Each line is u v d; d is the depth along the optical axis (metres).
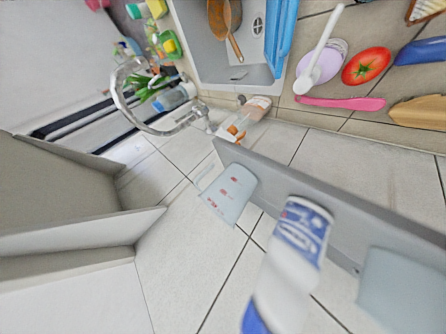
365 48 0.195
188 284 0.182
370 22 0.176
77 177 0.280
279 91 0.338
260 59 0.506
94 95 2.143
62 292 0.217
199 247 0.211
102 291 0.205
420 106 0.180
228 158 0.194
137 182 0.359
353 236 0.116
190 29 0.420
